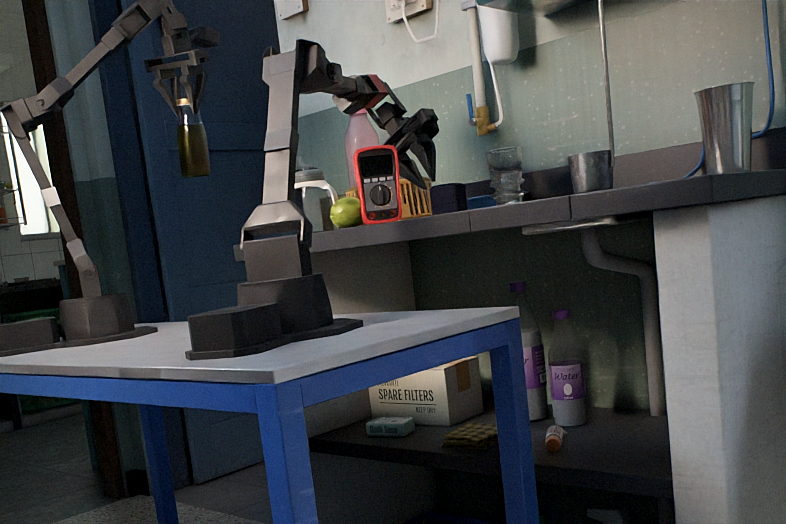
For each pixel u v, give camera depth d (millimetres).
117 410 2970
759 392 1163
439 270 1870
